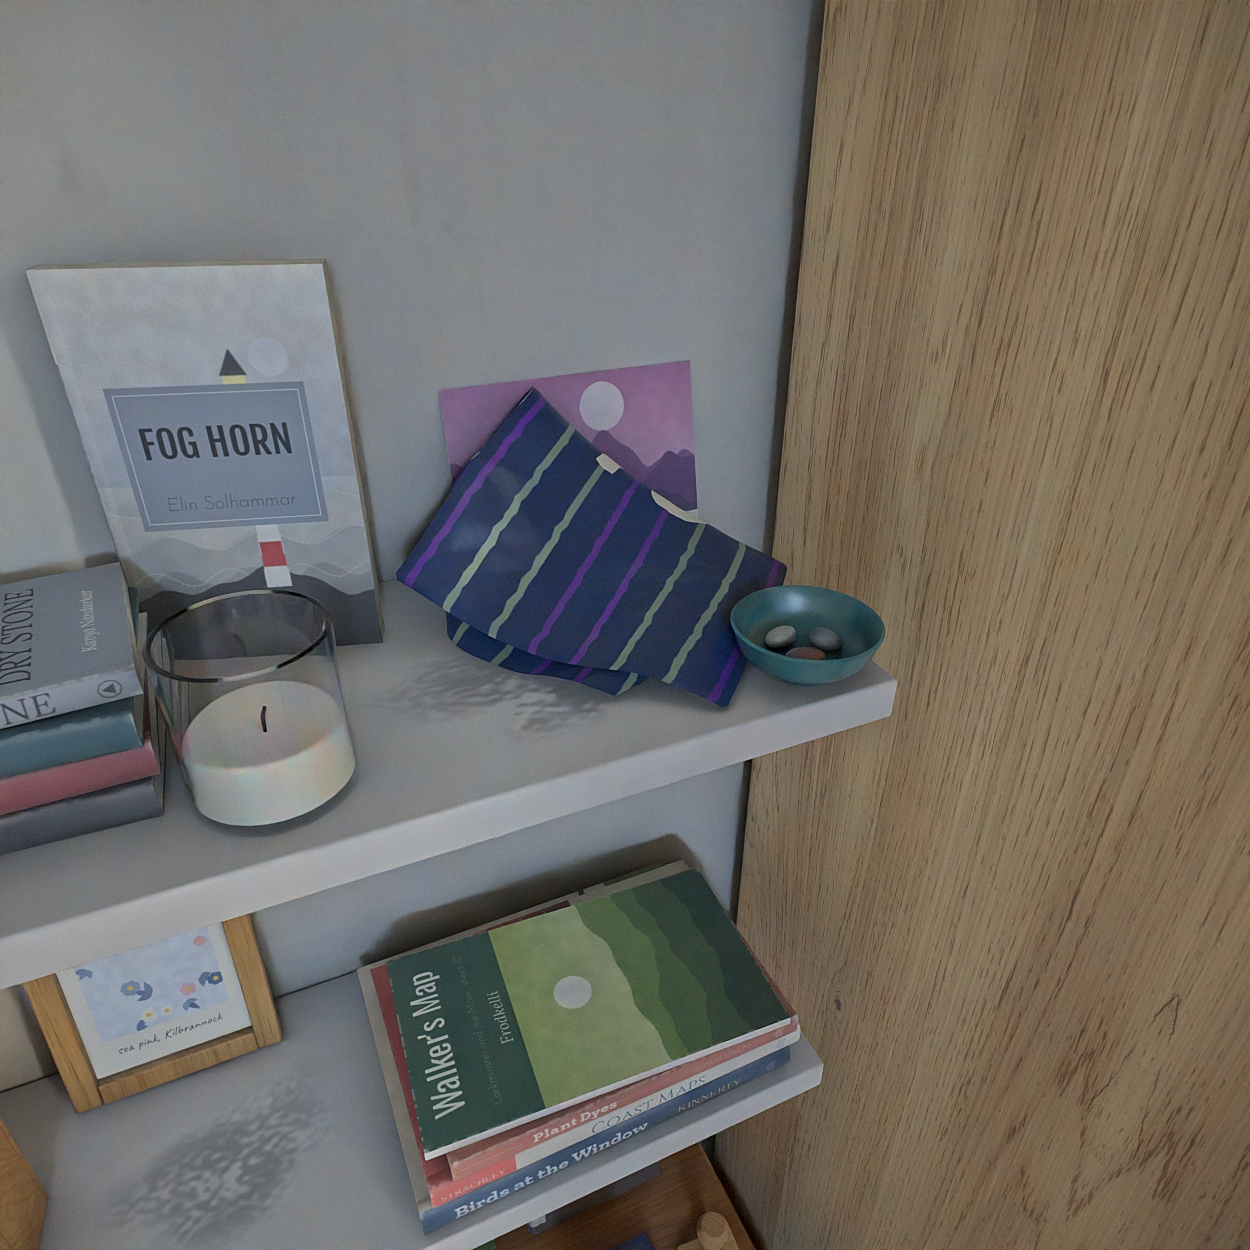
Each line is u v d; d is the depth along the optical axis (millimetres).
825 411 508
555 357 489
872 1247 674
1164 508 333
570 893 700
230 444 389
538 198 446
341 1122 547
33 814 323
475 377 476
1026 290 368
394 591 497
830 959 638
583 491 476
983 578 424
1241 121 282
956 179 389
